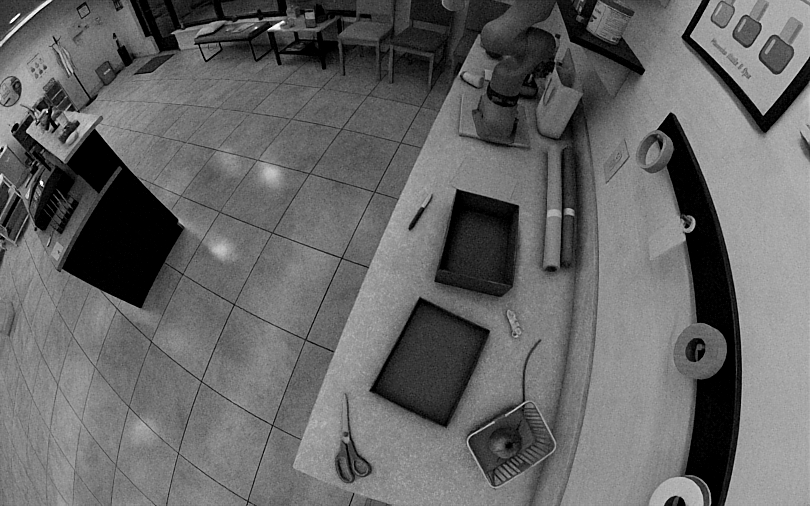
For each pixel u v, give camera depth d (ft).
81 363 3.317
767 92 0.573
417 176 2.835
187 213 5.647
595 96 2.968
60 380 2.828
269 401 4.067
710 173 1.049
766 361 0.490
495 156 3.076
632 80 2.054
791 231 0.496
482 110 3.139
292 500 3.239
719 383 0.658
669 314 1.181
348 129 7.256
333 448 1.640
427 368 1.984
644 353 1.276
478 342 2.104
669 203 1.405
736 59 0.743
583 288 2.214
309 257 5.444
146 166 6.284
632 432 1.076
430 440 1.735
